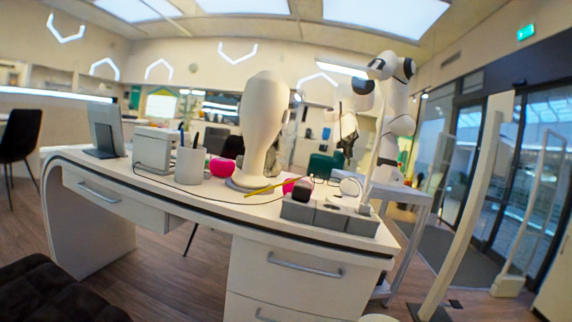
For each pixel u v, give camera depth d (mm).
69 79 5438
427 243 2348
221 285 1178
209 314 936
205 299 1032
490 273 1634
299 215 449
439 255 2026
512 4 1716
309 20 4840
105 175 521
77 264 800
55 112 2604
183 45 7013
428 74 5082
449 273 960
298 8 4353
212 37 6789
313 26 5123
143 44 7305
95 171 528
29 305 257
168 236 1545
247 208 473
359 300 452
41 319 249
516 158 1881
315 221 444
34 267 357
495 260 1899
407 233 2611
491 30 2357
